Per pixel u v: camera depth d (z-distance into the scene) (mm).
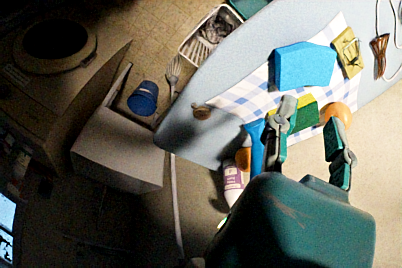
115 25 795
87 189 861
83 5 589
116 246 739
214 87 244
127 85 1257
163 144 388
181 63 1006
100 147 626
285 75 185
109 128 713
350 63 158
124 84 1245
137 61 1069
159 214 760
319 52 148
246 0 700
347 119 205
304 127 271
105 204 914
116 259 720
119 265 703
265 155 64
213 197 538
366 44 130
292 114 78
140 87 1133
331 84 215
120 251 706
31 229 352
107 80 945
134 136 815
